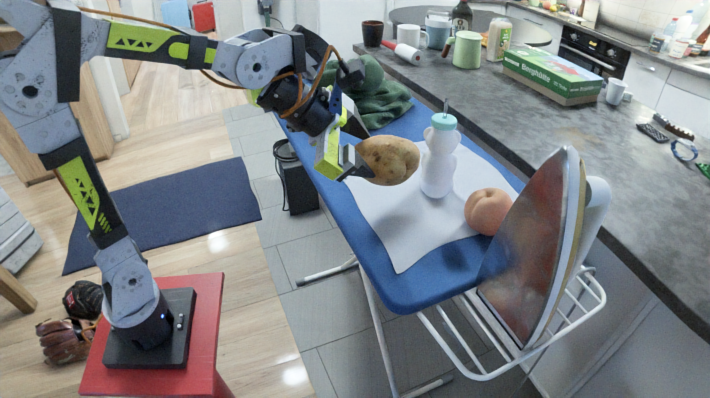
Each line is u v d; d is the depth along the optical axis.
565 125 0.869
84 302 1.409
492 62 1.235
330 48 0.434
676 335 0.620
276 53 0.417
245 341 1.411
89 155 0.317
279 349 1.389
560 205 0.322
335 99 0.488
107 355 0.461
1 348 1.281
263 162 2.383
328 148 0.487
